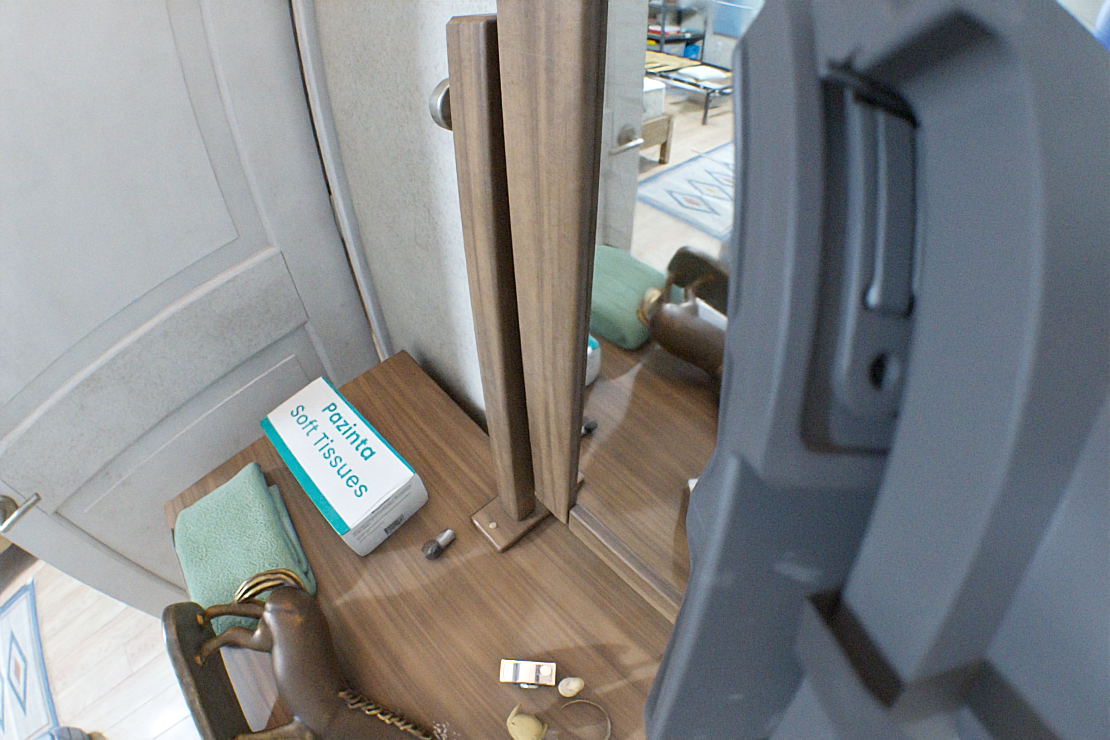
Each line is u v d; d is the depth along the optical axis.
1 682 0.600
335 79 0.428
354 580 0.463
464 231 0.238
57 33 0.171
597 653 0.427
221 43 0.356
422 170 0.396
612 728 0.373
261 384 0.741
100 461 0.507
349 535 0.436
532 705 0.388
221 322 0.608
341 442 0.503
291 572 0.373
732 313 0.056
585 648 0.430
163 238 0.458
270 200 0.565
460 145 0.195
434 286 0.527
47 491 0.424
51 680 0.730
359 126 0.448
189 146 0.416
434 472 0.565
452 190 0.377
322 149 0.563
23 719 0.561
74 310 0.384
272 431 0.507
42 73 0.186
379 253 0.623
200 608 0.348
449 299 0.513
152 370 0.538
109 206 0.364
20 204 0.249
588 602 0.465
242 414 0.737
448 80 0.186
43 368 0.368
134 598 0.660
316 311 0.756
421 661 0.411
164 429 0.609
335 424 0.520
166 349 0.544
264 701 0.353
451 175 0.364
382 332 0.814
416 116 0.350
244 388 0.714
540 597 0.467
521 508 0.486
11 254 0.265
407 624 0.436
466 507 0.535
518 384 0.326
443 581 0.472
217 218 0.513
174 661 0.272
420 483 0.500
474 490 0.551
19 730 0.520
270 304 0.670
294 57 0.448
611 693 0.398
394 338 0.810
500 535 0.497
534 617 0.452
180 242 0.483
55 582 0.988
